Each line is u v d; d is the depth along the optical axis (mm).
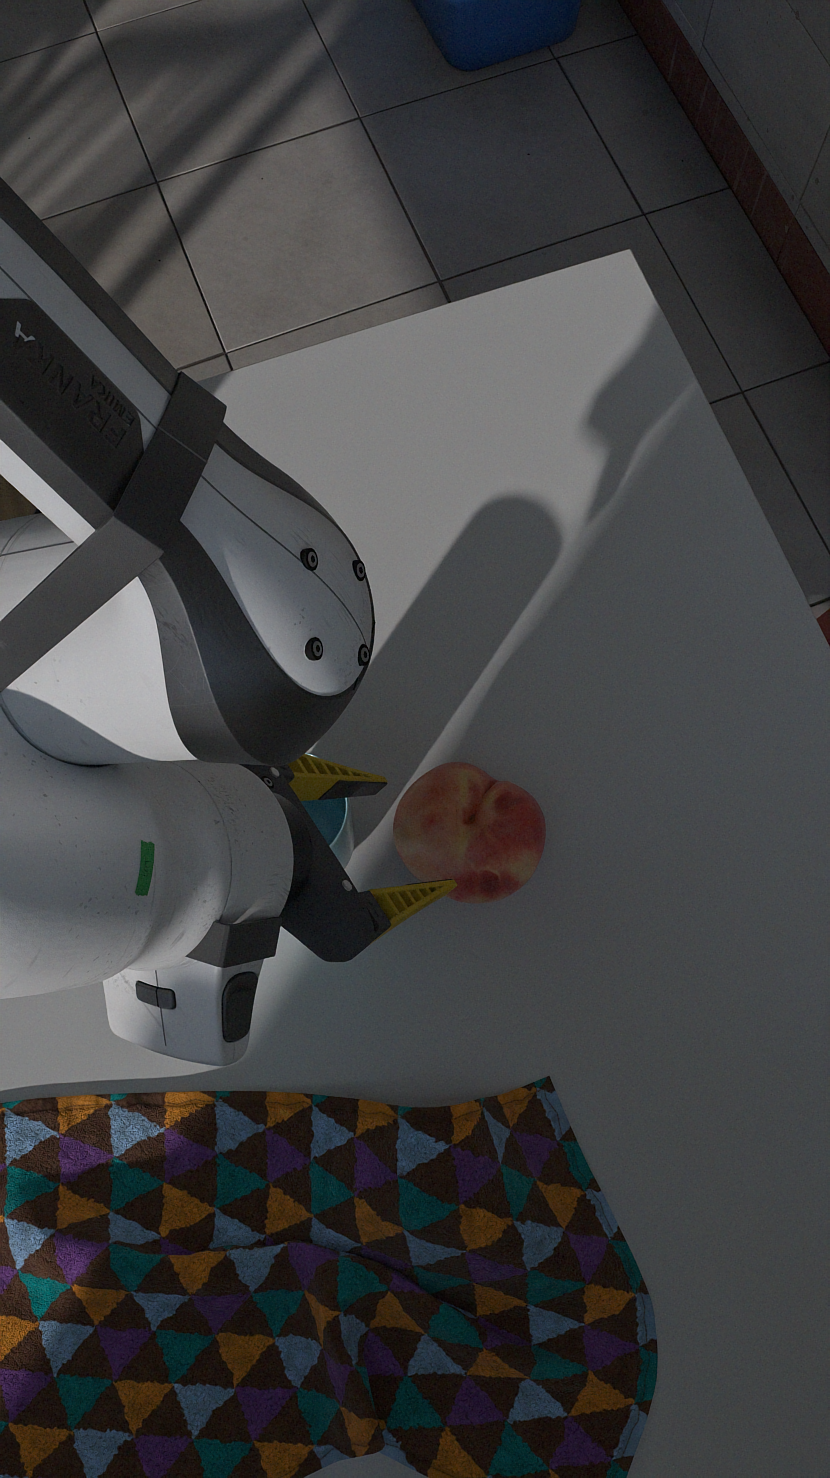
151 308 1804
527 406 948
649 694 880
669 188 1866
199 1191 779
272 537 402
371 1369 748
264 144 1892
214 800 509
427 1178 713
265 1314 754
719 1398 746
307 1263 742
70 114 1912
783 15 1568
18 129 1904
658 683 882
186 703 404
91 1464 732
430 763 865
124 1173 782
